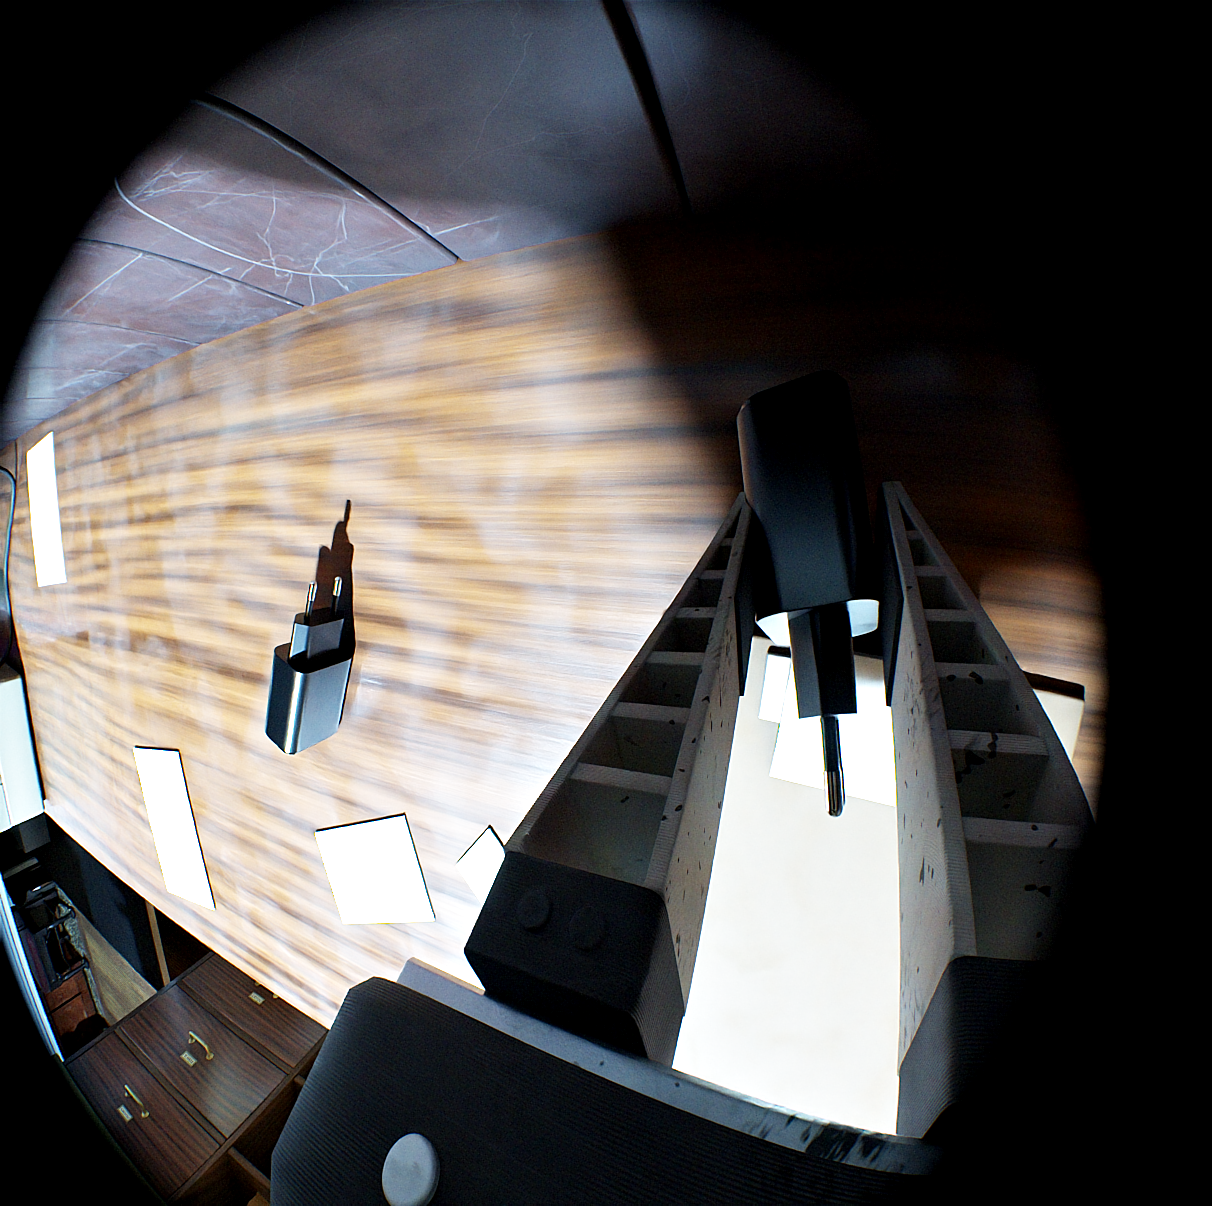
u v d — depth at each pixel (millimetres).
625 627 229
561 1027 60
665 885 59
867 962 203
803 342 180
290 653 270
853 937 205
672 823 64
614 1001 51
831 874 205
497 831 281
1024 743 55
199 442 336
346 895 345
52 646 520
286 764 351
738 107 125
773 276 180
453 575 264
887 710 170
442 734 285
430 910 312
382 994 59
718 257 186
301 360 283
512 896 63
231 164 144
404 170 160
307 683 273
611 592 229
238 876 408
